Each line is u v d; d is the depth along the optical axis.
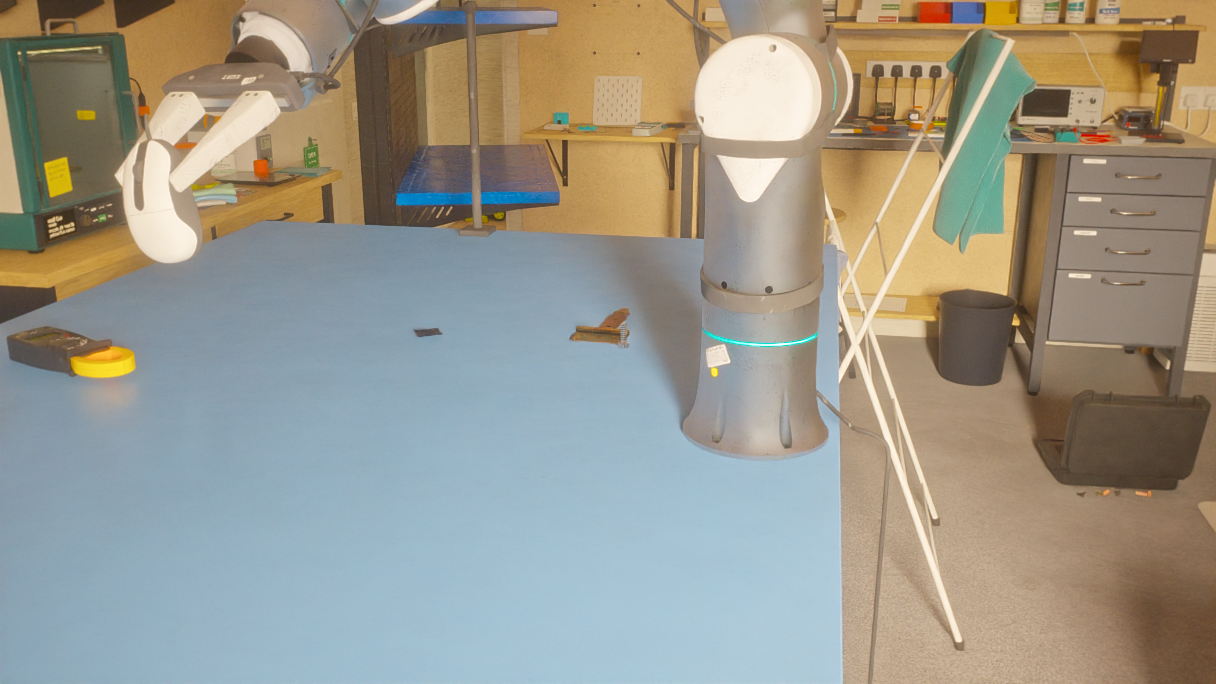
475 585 0.911
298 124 4.426
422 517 1.029
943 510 3.100
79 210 2.623
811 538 0.992
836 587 0.910
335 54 1.151
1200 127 4.253
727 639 0.836
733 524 1.017
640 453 1.174
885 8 4.133
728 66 1.059
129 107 2.788
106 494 1.074
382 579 0.920
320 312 1.689
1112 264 3.797
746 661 0.808
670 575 0.927
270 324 1.627
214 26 4.160
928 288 4.623
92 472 1.123
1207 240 4.366
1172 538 2.944
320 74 1.059
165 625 0.851
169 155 0.988
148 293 1.792
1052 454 3.351
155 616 0.864
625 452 1.176
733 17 1.154
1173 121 4.264
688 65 4.539
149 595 0.894
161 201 0.979
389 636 0.838
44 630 0.844
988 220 2.393
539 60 4.646
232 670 0.795
